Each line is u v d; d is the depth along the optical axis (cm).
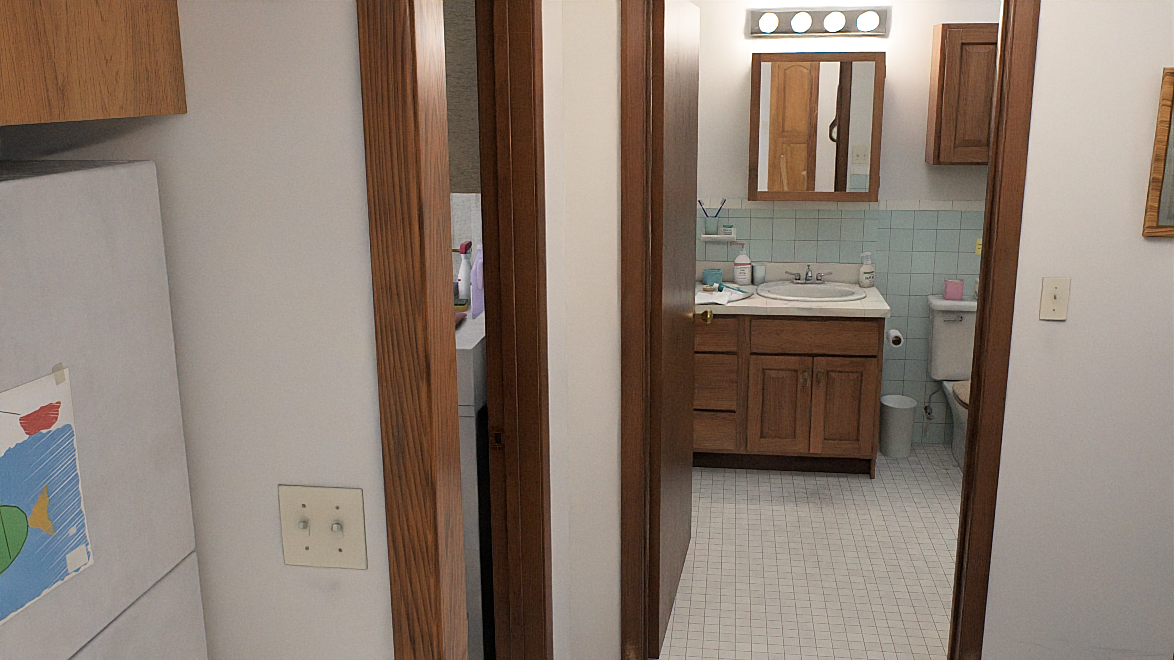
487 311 247.5
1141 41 252.8
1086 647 291.2
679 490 362.6
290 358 130.4
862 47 478.6
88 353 109.6
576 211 282.8
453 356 138.6
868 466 476.9
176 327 131.7
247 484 135.5
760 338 460.5
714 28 486.0
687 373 372.5
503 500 258.5
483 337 293.3
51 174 103.5
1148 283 265.9
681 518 372.9
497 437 254.7
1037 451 280.2
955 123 459.7
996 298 271.3
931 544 405.1
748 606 359.0
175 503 127.9
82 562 108.7
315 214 125.5
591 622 311.4
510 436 253.0
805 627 344.8
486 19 231.5
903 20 473.3
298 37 120.7
